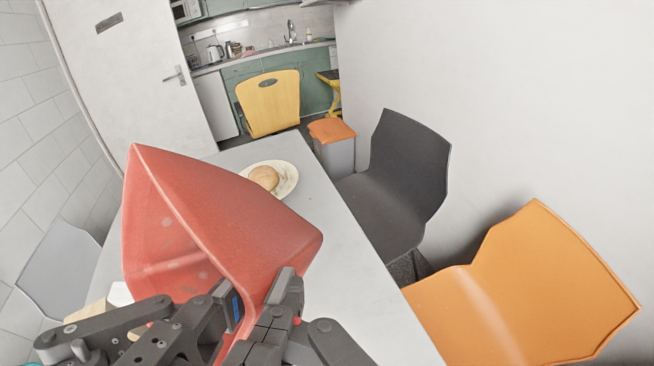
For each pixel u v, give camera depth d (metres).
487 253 0.509
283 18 2.425
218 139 2.486
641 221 0.167
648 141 0.145
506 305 0.434
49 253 0.442
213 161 0.757
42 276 0.378
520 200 0.495
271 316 0.071
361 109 1.355
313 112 2.824
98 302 0.224
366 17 0.928
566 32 0.235
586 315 0.210
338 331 0.063
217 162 0.747
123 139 1.257
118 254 0.446
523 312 0.380
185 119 1.384
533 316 0.347
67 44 0.727
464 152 0.680
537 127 0.393
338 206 0.517
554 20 0.247
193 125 1.431
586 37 0.200
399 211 0.829
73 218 0.771
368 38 0.990
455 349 0.427
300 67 2.365
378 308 0.321
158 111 1.273
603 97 0.210
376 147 0.920
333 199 0.537
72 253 0.548
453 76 0.614
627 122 0.176
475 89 0.550
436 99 0.730
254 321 0.090
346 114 1.616
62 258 0.492
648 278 0.145
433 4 0.551
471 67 0.533
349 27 1.115
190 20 1.831
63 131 0.784
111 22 0.813
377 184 0.949
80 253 0.587
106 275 0.390
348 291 0.353
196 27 2.118
